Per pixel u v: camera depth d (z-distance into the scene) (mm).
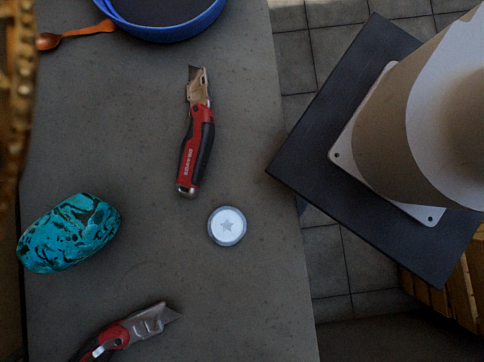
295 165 223
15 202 260
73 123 265
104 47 272
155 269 254
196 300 252
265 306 252
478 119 125
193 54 272
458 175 147
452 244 219
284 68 979
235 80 271
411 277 851
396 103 164
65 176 260
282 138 266
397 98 164
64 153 262
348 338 802
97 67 270
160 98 268
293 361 248
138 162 262
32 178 259
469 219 221
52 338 247
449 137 143
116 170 261
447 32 156
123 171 261
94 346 227
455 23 156
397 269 922
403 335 783
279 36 990
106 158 262
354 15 1000
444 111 145
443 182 148
